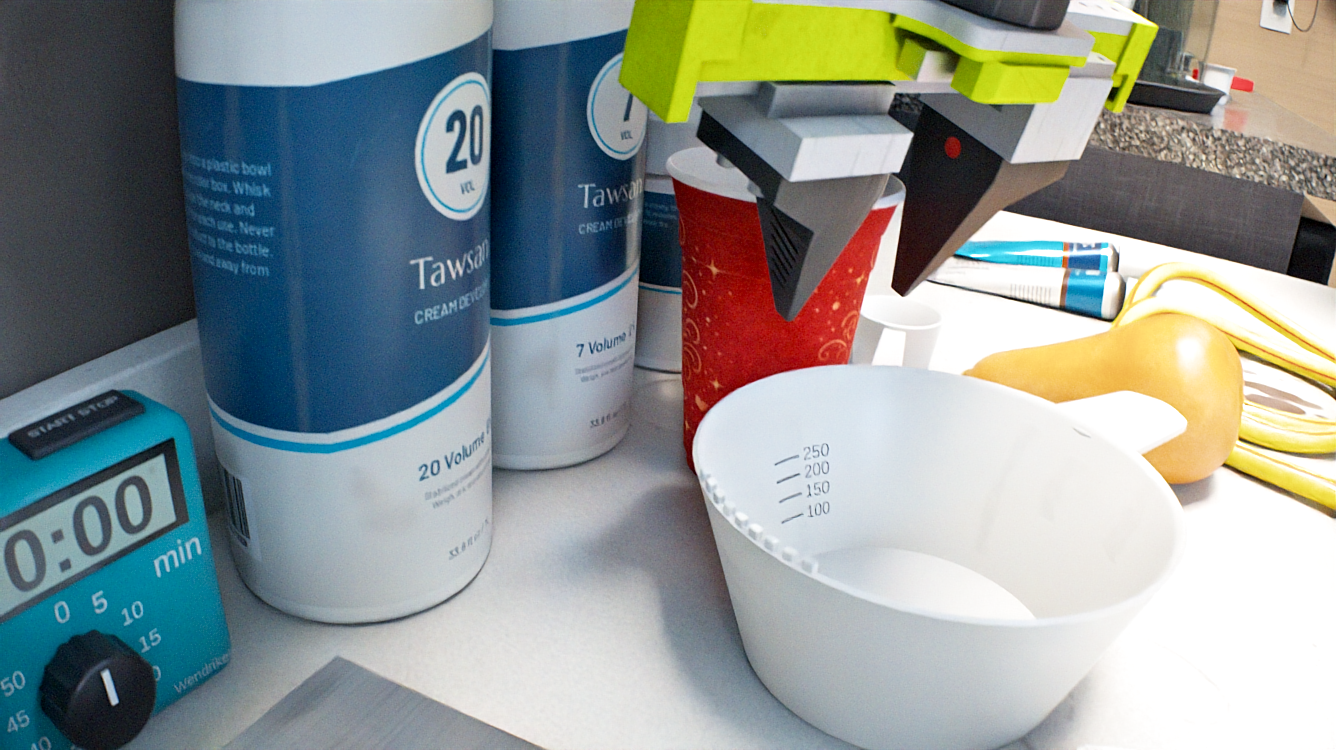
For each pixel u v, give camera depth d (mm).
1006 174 272
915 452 301
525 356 319
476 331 249
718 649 260
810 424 294
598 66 288
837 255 264
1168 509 231
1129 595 227
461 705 232
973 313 536
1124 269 602
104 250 257
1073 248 613
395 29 197
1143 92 802
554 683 242
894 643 195
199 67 197
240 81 193
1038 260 618
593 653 255
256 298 214
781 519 290
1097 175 794
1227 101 1078
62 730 173
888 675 203
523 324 314
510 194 296
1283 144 713
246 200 204
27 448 176
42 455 176
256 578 253
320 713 197
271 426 227
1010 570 286
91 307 257
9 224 224
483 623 262
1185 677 254
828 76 220
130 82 250
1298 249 767
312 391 223
